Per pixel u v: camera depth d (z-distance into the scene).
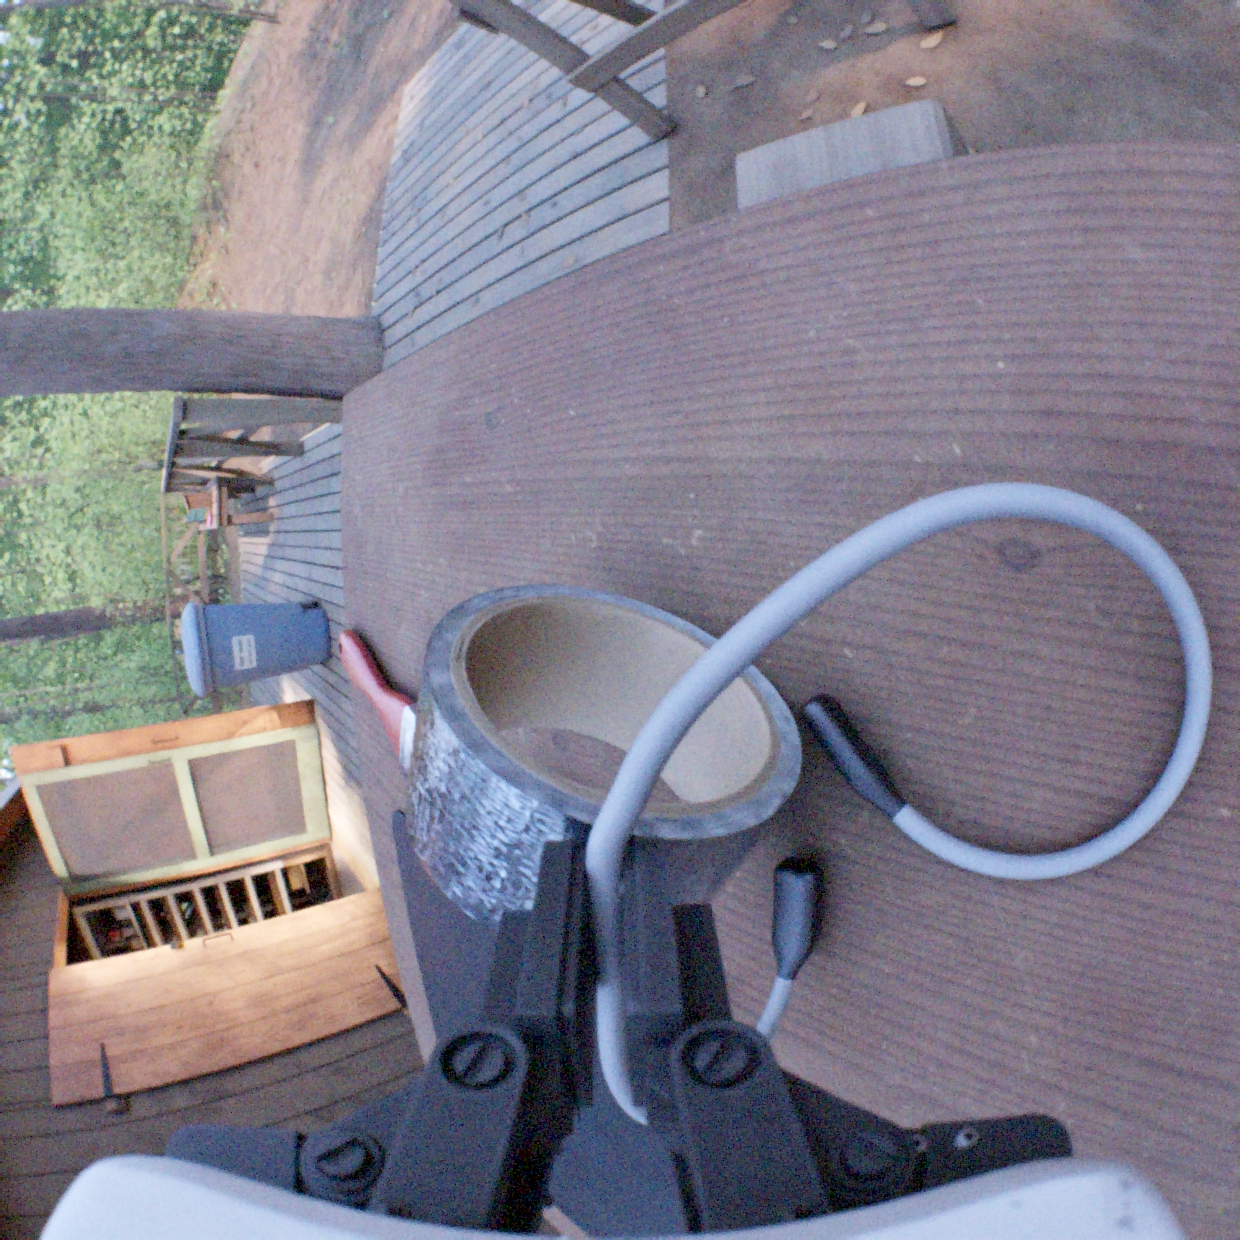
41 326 1.193
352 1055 1.793
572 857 0.094
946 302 0.118
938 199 0.111
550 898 0.083
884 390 0.134
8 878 2.119
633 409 0.197
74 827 2.341
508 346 0.246
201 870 2.996
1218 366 0.073
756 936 0.181
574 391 0.217
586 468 0.217
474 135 1.623
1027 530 0.113
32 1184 0.553
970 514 0.085
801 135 0.164
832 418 0.146
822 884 0.156
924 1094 0.133
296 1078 1.597
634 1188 0.255
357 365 2.152
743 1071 0.054
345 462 0.410
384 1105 0.052
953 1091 0.126
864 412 0.139
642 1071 0.067
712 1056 0.057
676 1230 0.231
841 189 0.130
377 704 0.362
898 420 0.133
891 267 0.126
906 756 0.141
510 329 0.244
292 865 3.619
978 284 0.110
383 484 0.357
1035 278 0.100
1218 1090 0.063
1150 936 0.090
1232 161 0.052
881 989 0.147
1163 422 0.085
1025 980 0.114
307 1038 1.804
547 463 0.233
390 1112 0.051
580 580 0.226
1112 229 0.082
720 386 0.170
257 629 2.684
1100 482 0.099
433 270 1.856
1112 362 0.091
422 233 1.916
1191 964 0.080
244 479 3.709
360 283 2.399
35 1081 1.001
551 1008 0.062
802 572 0.090
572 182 1.299
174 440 2.098
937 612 0.132
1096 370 0.095
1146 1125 0.077
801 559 0.159
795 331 0.149
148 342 1.521
